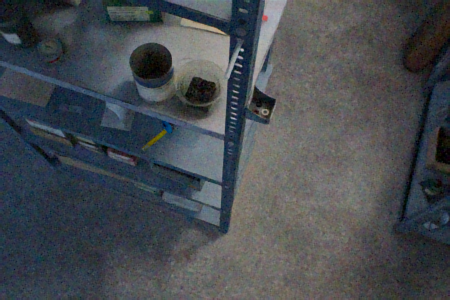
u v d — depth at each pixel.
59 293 2.188
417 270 2.255
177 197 2.178
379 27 2.771
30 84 1.631
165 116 1.149
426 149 2.315
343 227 2.326
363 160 2.459
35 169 2.410
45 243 2.272
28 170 2.407
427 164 2.258
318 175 2.424
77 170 2.307
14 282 2.203
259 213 2.345
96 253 2.259
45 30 1.229
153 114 1.165
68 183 2.385
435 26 2.303
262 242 2.292
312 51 2.701
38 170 2.408
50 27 1.233
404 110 2.571
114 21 1.239
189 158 1.544
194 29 1.238
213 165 1.537
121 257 2.254
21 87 1.626
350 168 2.441
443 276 2.247
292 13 2.797
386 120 2.547
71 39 1.221
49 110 1.600
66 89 1.631
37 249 2.261
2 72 1.651
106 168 1.922
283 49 2.703
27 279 2.209
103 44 1.217
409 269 2.256
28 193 2.362
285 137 2.500
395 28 2.770
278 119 2.538
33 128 1.888
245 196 2.376
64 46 1.212
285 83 2.621
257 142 2.486
